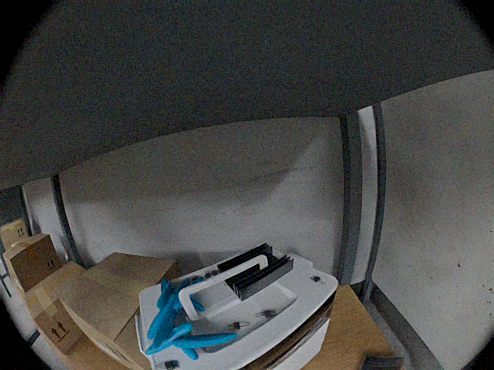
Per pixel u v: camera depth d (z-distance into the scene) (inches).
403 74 4.05
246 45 3.56
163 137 17.43
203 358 4.39
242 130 17.62
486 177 3.58
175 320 6.39
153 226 19.45
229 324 6.68
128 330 5.91
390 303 18.34
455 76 2.18
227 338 5.51
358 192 15.57
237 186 18.75
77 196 18.31
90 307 6.01
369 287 20.28
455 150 6.59
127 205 18.84
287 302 7.97
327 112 12.00
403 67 3.55
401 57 3.00
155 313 6.62
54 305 5.11
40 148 3.95
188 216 19.27
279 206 19.29
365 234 20.46
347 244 16.70
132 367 5.64
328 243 20.44
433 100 7.61
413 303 10.23
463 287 4.38
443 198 8.46
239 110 10.25
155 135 12.76
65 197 18.23
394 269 14.89
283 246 20.29
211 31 2.74
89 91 3.05
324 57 4.18
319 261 20.94
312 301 7.34
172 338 4.58
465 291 3.97
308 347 7.77
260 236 19.94
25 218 15.95
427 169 10.26
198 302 7.90
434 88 6.97
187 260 20.45
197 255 20.30
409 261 12.49
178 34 2.54
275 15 2.38
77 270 12.26
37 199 17.86
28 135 2.08
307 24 2.64
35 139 2.83
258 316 7.08
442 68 2.31
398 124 13.22
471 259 4.42
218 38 3.07
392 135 14.60
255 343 5.27
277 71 5.33
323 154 18.29
